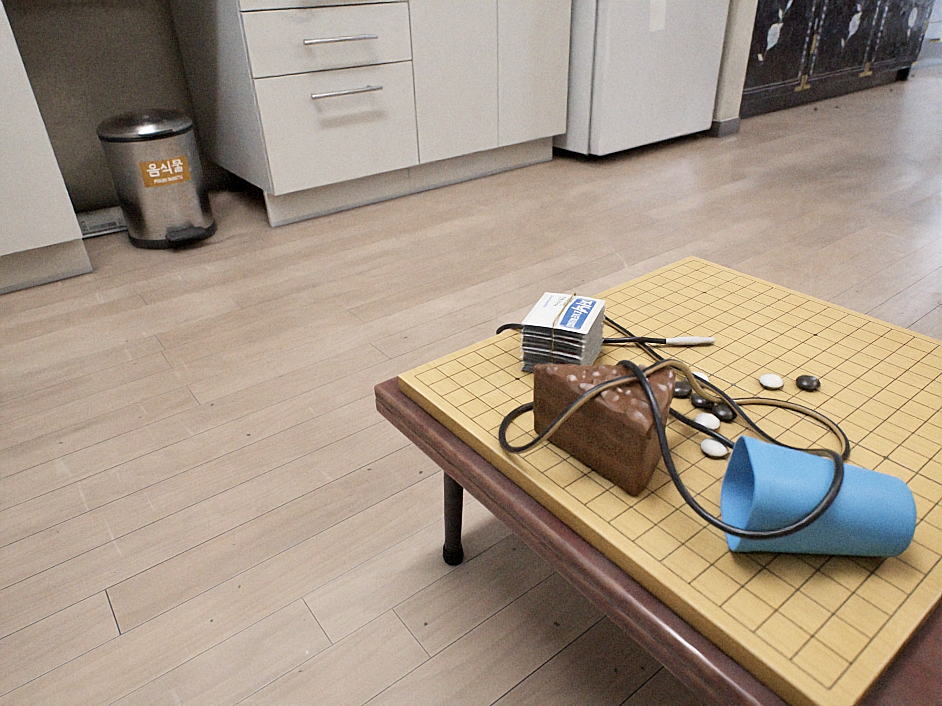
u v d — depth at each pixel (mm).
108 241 1711
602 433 462
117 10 1774
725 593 389
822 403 553
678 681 616
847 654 352
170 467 909
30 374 1137
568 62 2093
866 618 371
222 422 998
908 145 2347
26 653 661
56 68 1743
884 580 394
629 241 1602
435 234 1683
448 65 1831
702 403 547
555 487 473
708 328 672
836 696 332
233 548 776
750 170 2117
